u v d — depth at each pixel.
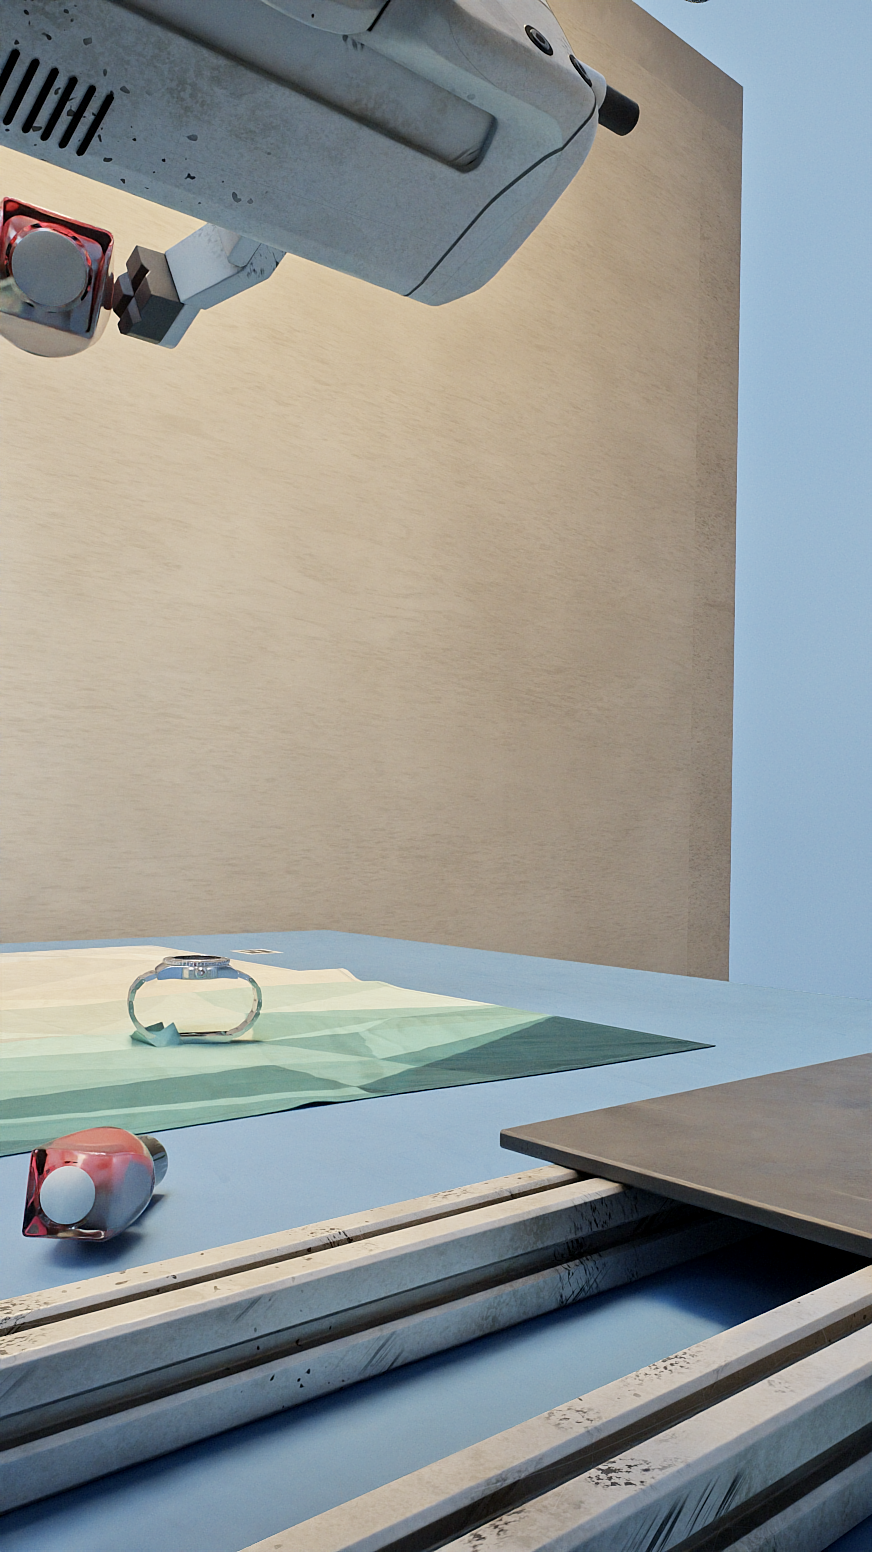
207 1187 0.442
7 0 0.222
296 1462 0.252
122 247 1.606
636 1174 0.351
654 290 2.396
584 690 2.231
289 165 0.273
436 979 1.093
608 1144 0.378
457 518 2.017
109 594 1.585
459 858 2.007
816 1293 0.274
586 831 2.228
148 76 0.244
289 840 1.774
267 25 0.245
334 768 1.833
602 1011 0.920
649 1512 0.188
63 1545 0.220
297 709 1.788
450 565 2.005
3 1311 0.251
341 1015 0.859
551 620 2.172
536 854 2.135
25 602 1.507
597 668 2.257
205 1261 0.283
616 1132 0.394
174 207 0.275
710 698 2.502
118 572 1.594
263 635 1.749
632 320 2.347
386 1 0.246
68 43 0.232
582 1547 0.177
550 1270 0.334
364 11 0.237
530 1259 0.334
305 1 0.226
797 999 1.023
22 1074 0.627
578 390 2.234
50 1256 0.367
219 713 1.696
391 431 1.922
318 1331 0.285
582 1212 0.342
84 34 0.232
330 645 1.832
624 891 2.300
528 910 2.119
